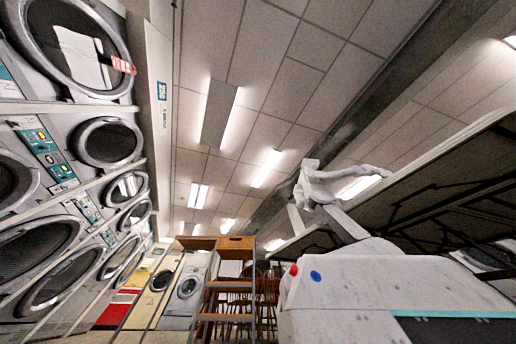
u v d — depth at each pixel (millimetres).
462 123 1890
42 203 1014
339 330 262
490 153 635
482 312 283
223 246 1483
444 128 1941
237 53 1535
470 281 336
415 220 1004
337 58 1553
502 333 259
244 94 1814
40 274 1221
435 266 368
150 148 1930
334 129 2042
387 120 1871
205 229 4555
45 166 973
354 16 1337
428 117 1839
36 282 1236
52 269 1327
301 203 1141
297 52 1522
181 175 2850
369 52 1514
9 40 664
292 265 418
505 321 273
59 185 1101
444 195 846
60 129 979
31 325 1345
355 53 1524
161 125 1869
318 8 1306
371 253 527
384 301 301
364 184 2644
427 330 263
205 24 1386
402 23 1365
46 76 819
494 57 1418
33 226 1010
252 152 2439
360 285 330
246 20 1365
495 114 510
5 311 1097
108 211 1749
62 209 1206
